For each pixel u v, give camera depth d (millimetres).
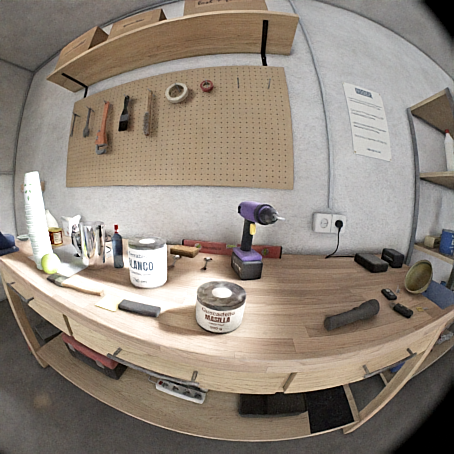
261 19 451
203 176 839
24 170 1285
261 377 272
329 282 466
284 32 496
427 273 221
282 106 705
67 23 735
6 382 359
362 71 532
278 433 322
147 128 833
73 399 522
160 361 330
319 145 693
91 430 358
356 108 597
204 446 371
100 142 891
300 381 249
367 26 392
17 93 1124
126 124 856
